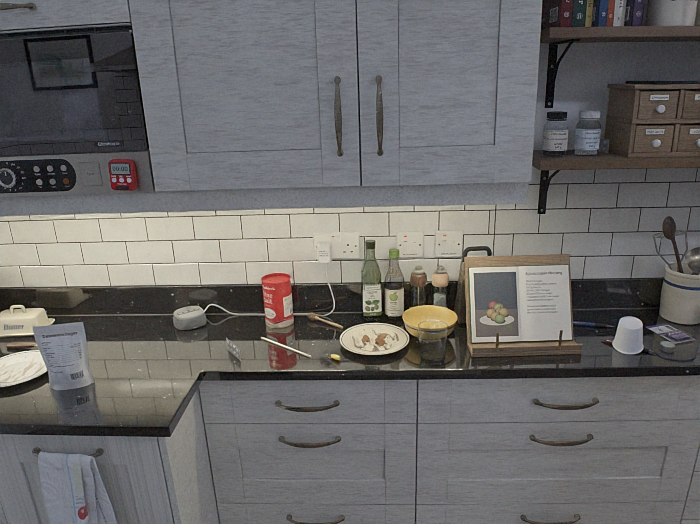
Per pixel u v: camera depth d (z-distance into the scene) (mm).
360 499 1578
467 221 1647
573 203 1615
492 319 1494
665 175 1575
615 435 1470
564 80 1509
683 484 1518
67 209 1337
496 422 1475
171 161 1265
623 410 1443
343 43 1164
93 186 1292
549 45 1476
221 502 1603
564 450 1502
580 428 1467
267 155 1252
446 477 1539
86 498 1268
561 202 1616
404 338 1538
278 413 1488
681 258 1563
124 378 1399
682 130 1363
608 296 1699
